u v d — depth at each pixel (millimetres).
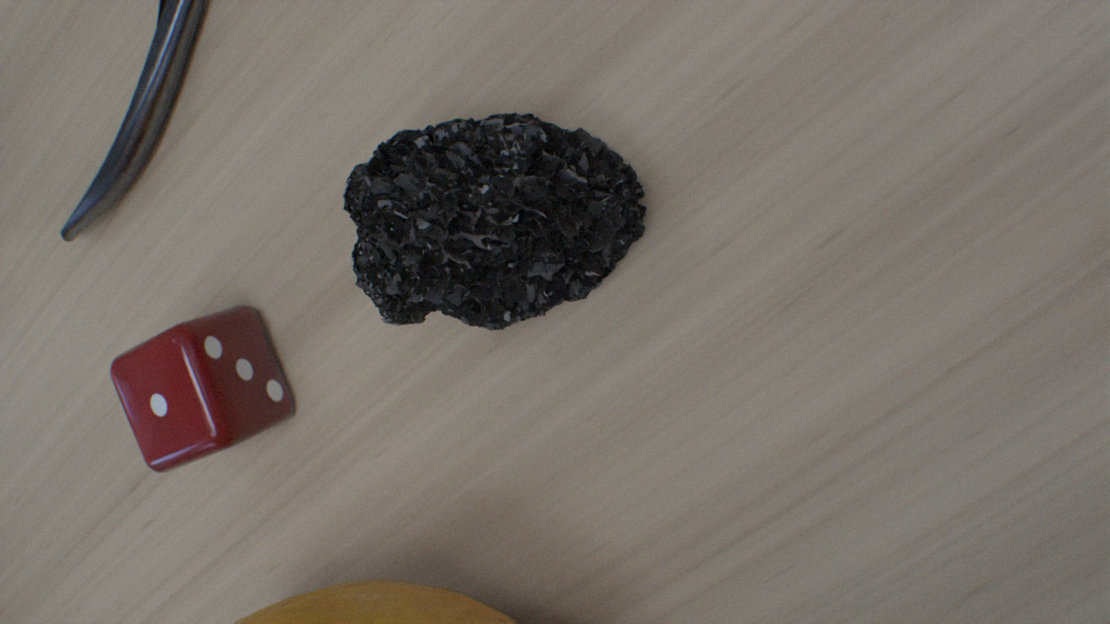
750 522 157
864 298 144
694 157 150
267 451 190
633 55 150
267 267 182
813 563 154
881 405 146
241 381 174
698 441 158
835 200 143
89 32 189
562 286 144
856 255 144
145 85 176
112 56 188
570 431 166
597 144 145
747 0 142
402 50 164
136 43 185
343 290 177
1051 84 129
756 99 145
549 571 172
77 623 224
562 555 171
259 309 185
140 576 211
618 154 154
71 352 206
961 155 135
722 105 147
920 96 136
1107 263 131
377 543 185
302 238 178
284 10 171
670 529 162
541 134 142
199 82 181
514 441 170
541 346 165
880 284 143
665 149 151
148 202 190
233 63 177
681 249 153
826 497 152
